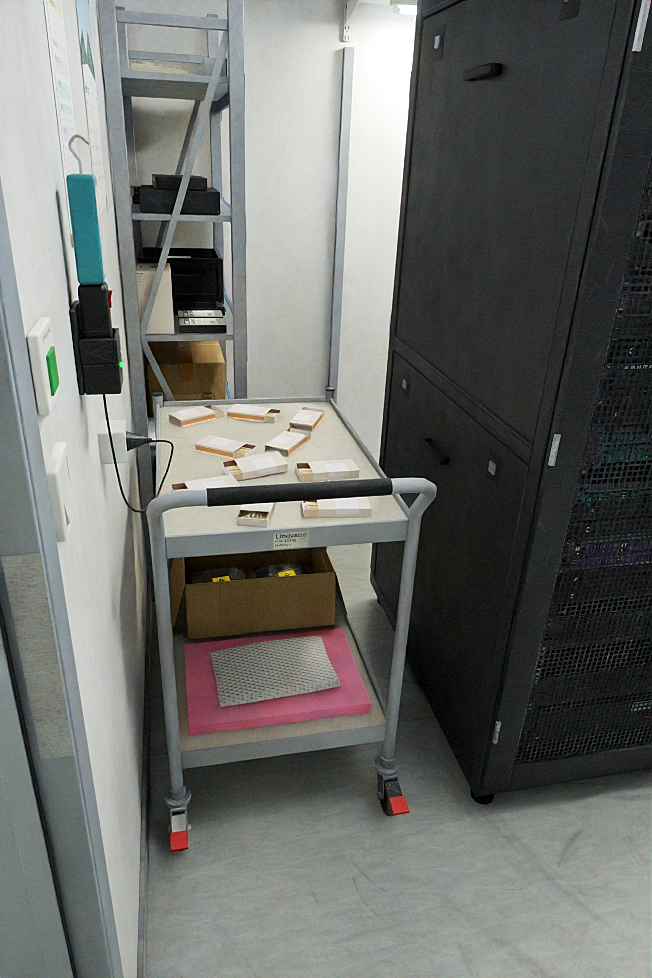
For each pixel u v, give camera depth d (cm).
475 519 159.1
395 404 211.5
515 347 136.0
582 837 166.0
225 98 221.5
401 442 208.1
